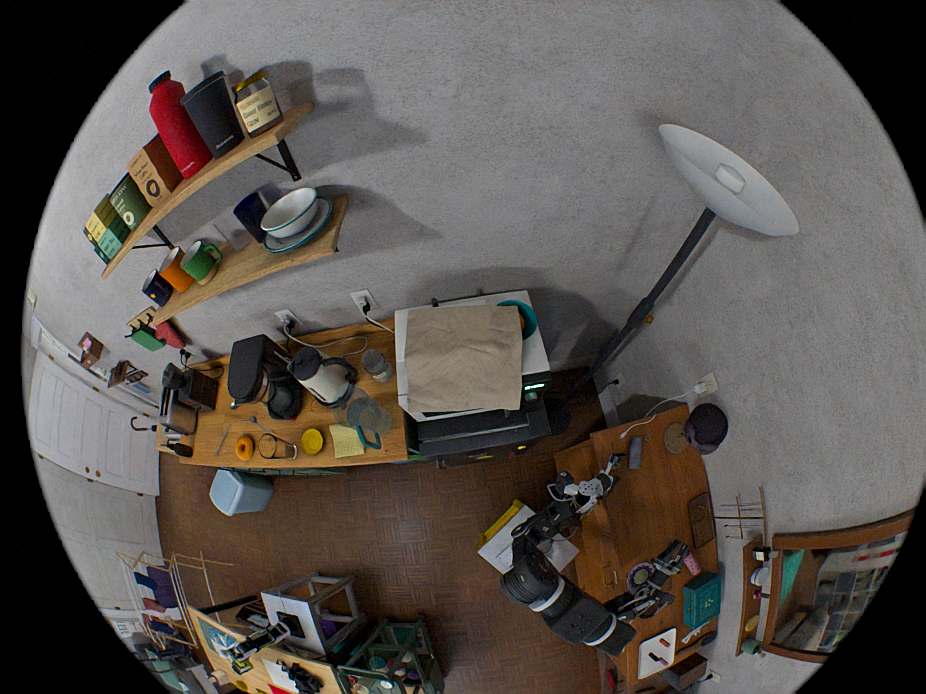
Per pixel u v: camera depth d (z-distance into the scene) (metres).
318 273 0.785
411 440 1.014
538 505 1.597
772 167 0.361
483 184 0.633
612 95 0.413
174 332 0.720
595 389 1.906
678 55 0.271
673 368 1.072
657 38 0.246
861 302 0.201
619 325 1.501
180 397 0.777
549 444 1.759
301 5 0.128
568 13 0.236
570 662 1.062
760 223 0.235
